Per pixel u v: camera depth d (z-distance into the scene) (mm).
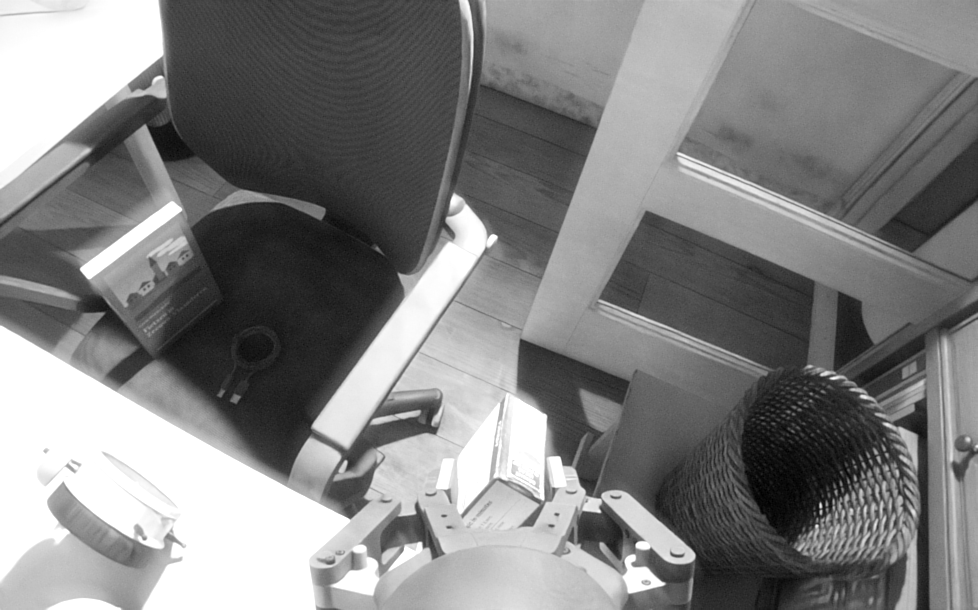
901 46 590
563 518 205
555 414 1370
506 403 306
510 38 1753
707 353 1220
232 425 750
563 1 1581
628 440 868
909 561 575
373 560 201
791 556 510
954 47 564
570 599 133
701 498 642
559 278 1191
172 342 794
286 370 803
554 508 213
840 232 833
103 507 393
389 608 145
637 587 179
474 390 1376
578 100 1841
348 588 184
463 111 562
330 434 532
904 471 574
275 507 500
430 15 530
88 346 781
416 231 688
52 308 1336
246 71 694
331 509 592
